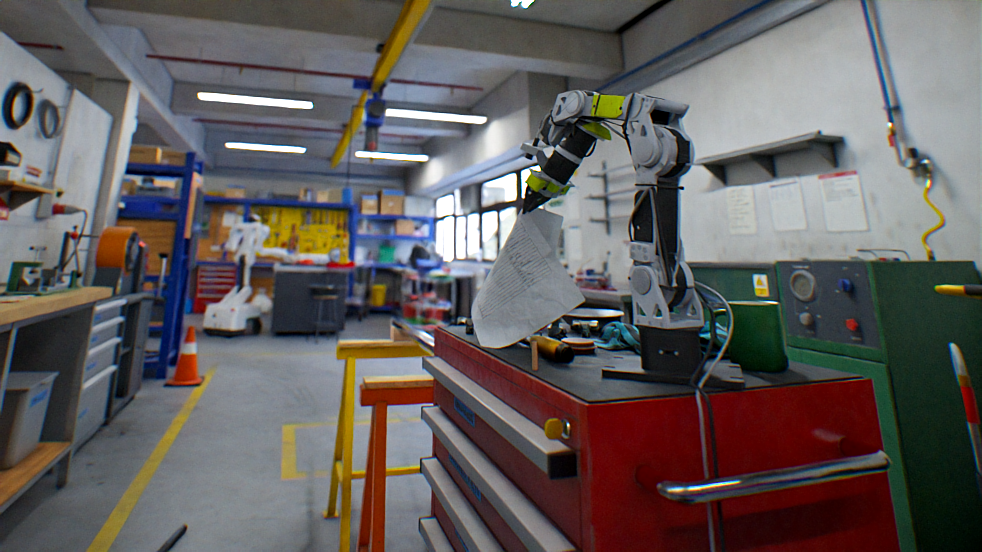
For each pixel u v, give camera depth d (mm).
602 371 724
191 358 4255
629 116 834
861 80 2543
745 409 644
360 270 10116
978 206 2031
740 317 777
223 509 2178
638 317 761
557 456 595
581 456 591
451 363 1076
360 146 9312
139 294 3772
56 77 3361
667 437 607
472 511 877
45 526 1972
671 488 539
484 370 900
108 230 3639
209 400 3773
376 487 1369
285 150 8944
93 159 4124
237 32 3905
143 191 6733
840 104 2639
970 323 1892
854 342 1862
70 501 2180
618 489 576
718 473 612
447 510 912
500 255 1032
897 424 1687
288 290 6830
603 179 4669
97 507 2142
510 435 699
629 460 588
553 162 987
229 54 5316
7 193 2885
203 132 8443
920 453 1676
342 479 1895
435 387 1168
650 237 772
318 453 2844
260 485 2422
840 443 666
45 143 3291
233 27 3817
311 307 6849
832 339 1942
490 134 6299
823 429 666
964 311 1900
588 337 1059
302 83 6207
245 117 6428
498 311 987
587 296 3567
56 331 2593
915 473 1650
